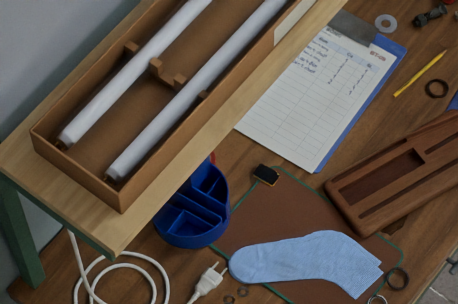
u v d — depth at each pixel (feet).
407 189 7.925
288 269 7.713
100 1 6.737
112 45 6.388
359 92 8.290
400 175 7.981
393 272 7.716
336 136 8.145
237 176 8.041
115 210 6.181
